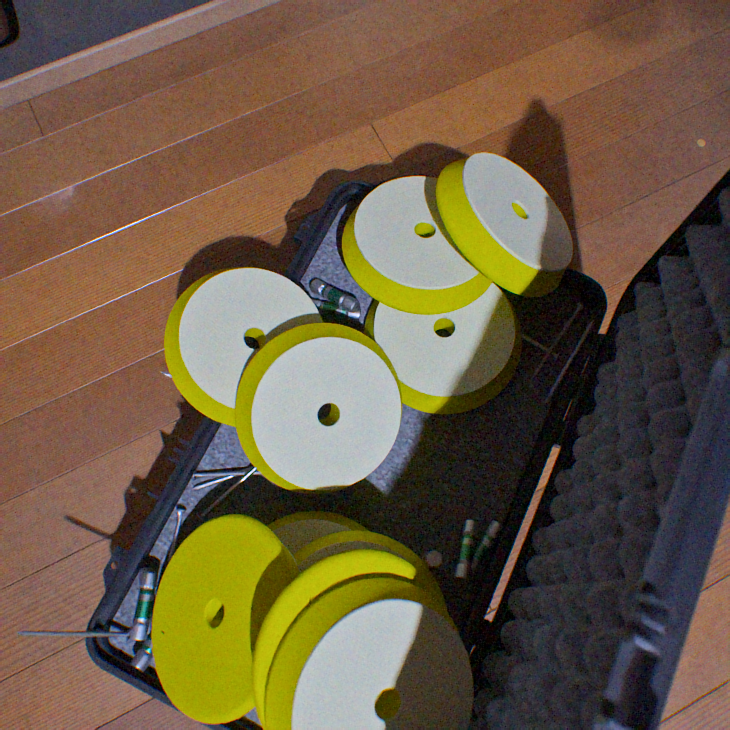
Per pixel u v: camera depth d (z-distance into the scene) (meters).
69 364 0.809
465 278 0.628
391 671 0.462
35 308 0.830
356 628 0.454
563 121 0.920
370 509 0.636
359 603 0.462
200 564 0.566
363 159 0.899
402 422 0.661
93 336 0.820
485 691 0.528
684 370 0.396
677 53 0.957
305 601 0.474
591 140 0.912
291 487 0.611
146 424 0.789
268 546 0.531
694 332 0.427
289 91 0.929
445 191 0.616
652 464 0.382
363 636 0.456
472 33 0.963
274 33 0.958
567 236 0.664
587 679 0.363
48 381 0.803
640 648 0.303
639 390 0.514
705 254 0.471
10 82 0.885
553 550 0.541
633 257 0.861
